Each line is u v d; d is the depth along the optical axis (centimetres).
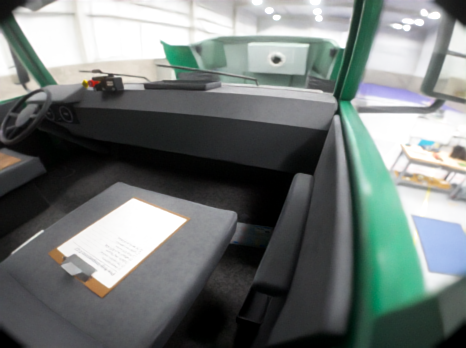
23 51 109.9
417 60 2058.9
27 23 531.5
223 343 58.1
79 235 51.9
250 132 80.7
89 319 32.6
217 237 54.0
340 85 76.5
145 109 91.6
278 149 81.5
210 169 150.6
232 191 136.1
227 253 93.2
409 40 1966.9
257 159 88.7
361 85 2168.7
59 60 723.5
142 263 45.9
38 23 564.5
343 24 2150.7
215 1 1503.8
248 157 89.6
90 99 104.4
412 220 268.5
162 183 143.2
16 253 44.3
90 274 41.0
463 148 268.2
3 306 20.5
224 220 59.4
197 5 1339.1
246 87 97.8
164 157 159.8
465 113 1193.0
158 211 61.8
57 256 45.1
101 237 51.8
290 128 73.5
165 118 90.6
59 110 113.8
